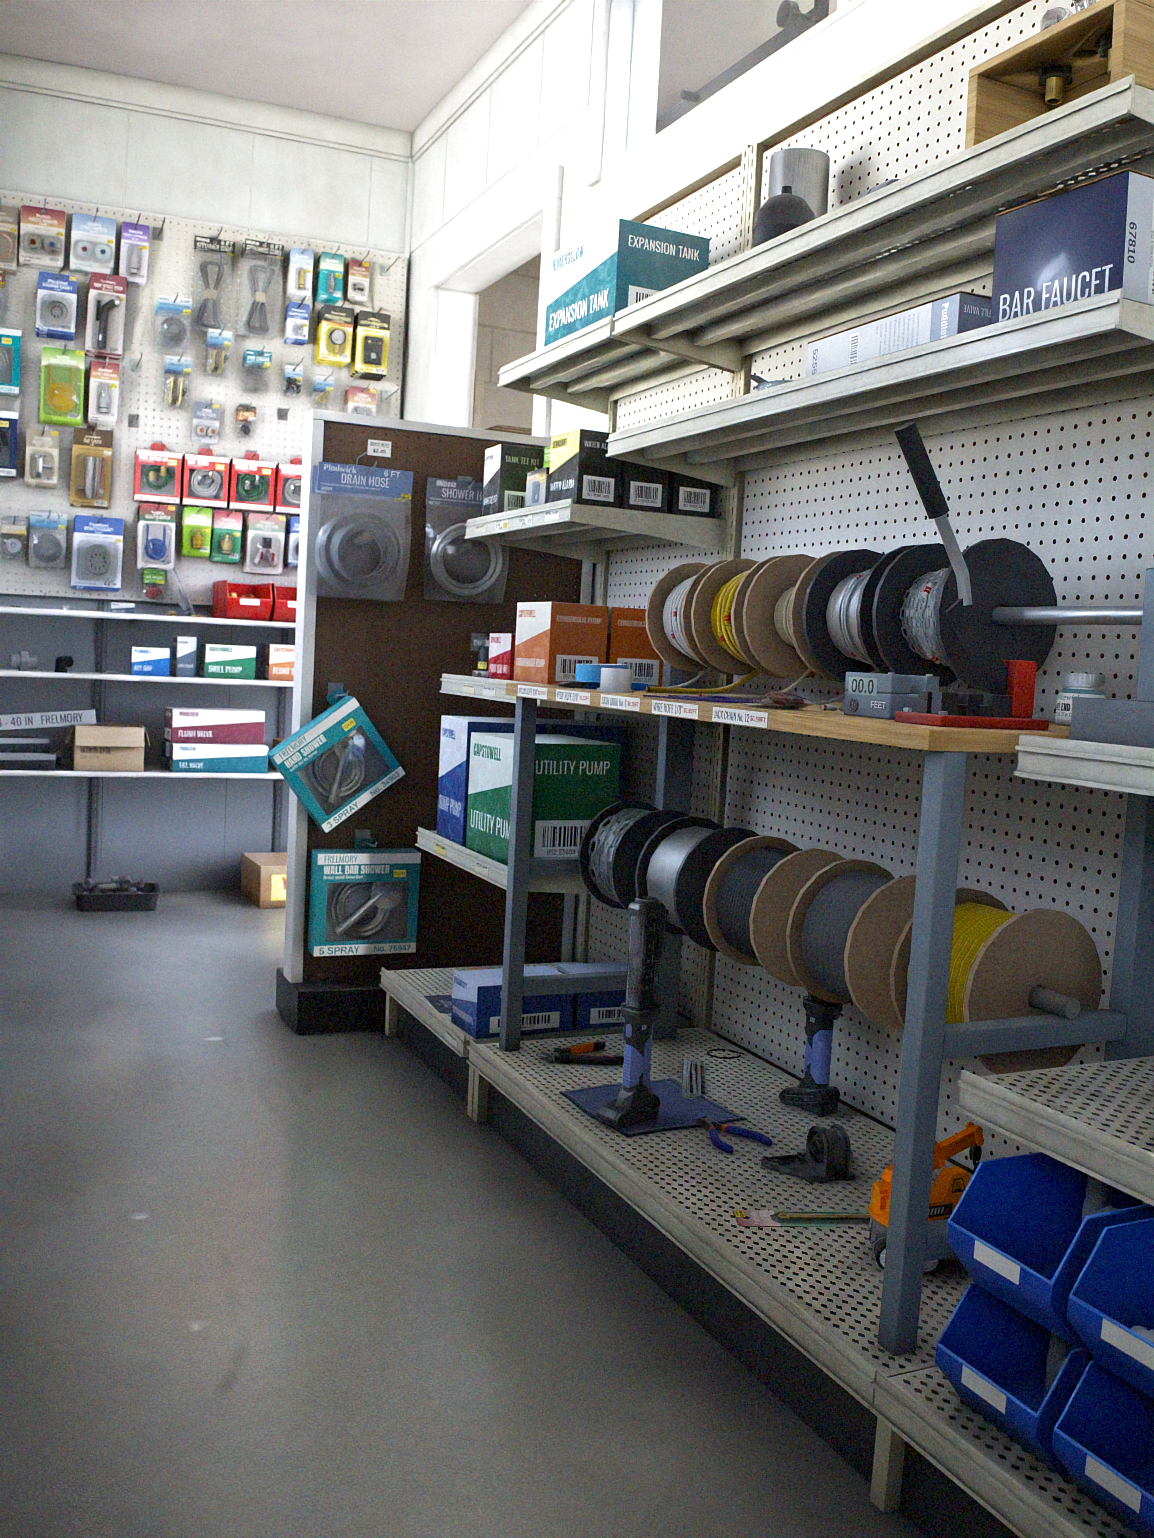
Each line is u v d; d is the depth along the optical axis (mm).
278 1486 1348
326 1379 1560
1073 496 1779
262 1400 1506
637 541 2928
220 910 4261
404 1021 2928
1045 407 1812
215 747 4275
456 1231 1993
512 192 3778
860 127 2219
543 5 3547
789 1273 1577
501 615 3140
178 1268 1816
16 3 3727
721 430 2219
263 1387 1533
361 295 4537
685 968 2726
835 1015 2139
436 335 4372
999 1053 1488
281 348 4525
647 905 2035
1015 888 1870
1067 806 1782
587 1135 1983
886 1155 1986
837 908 1742
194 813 4551
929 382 1734
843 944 1705
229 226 4414
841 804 2250
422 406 4441
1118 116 1344
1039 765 1311
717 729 2608
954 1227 1261
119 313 4195
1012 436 1886
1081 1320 1111
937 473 2035
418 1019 2704
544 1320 1735
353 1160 2248
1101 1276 1136
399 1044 2929
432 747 3100
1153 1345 1041
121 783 4442
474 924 3184
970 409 1951
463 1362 1618
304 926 3013
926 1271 1588
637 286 2504
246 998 3232
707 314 2271
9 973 3324
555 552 3053
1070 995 1525
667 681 2488
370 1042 2932
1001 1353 1314
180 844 4541
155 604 4434
